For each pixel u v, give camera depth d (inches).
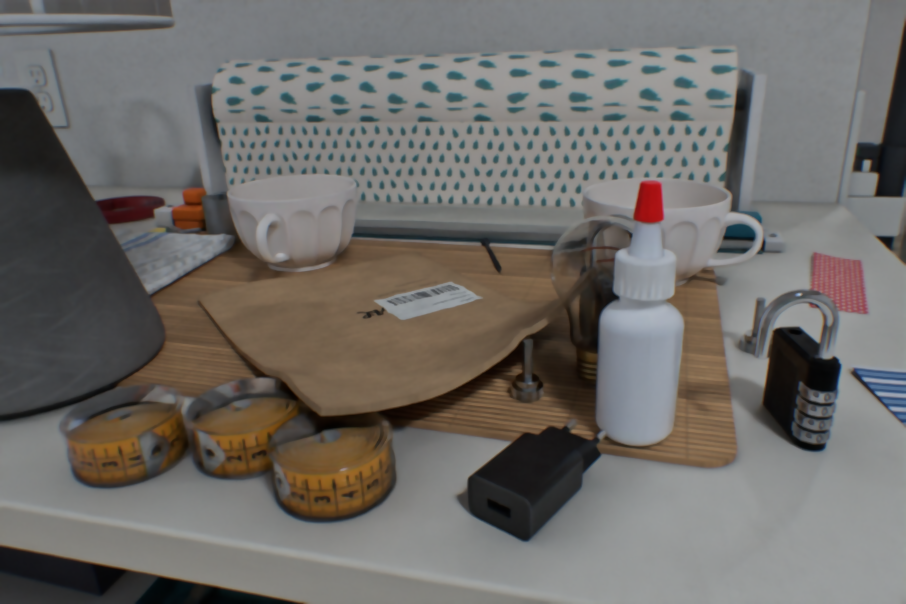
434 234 29.18
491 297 21.61
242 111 32.85
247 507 12.81
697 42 31.70
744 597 10.38
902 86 31.86
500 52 30.84
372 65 31.40
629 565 11.09
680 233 20.60
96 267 17.07
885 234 33.72
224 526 12.33
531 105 29.27
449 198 31.88
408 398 14.02
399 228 29.51
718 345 18.20
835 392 13.34
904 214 144.48
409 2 34.35
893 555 11.09
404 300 21.65
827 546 11.33
